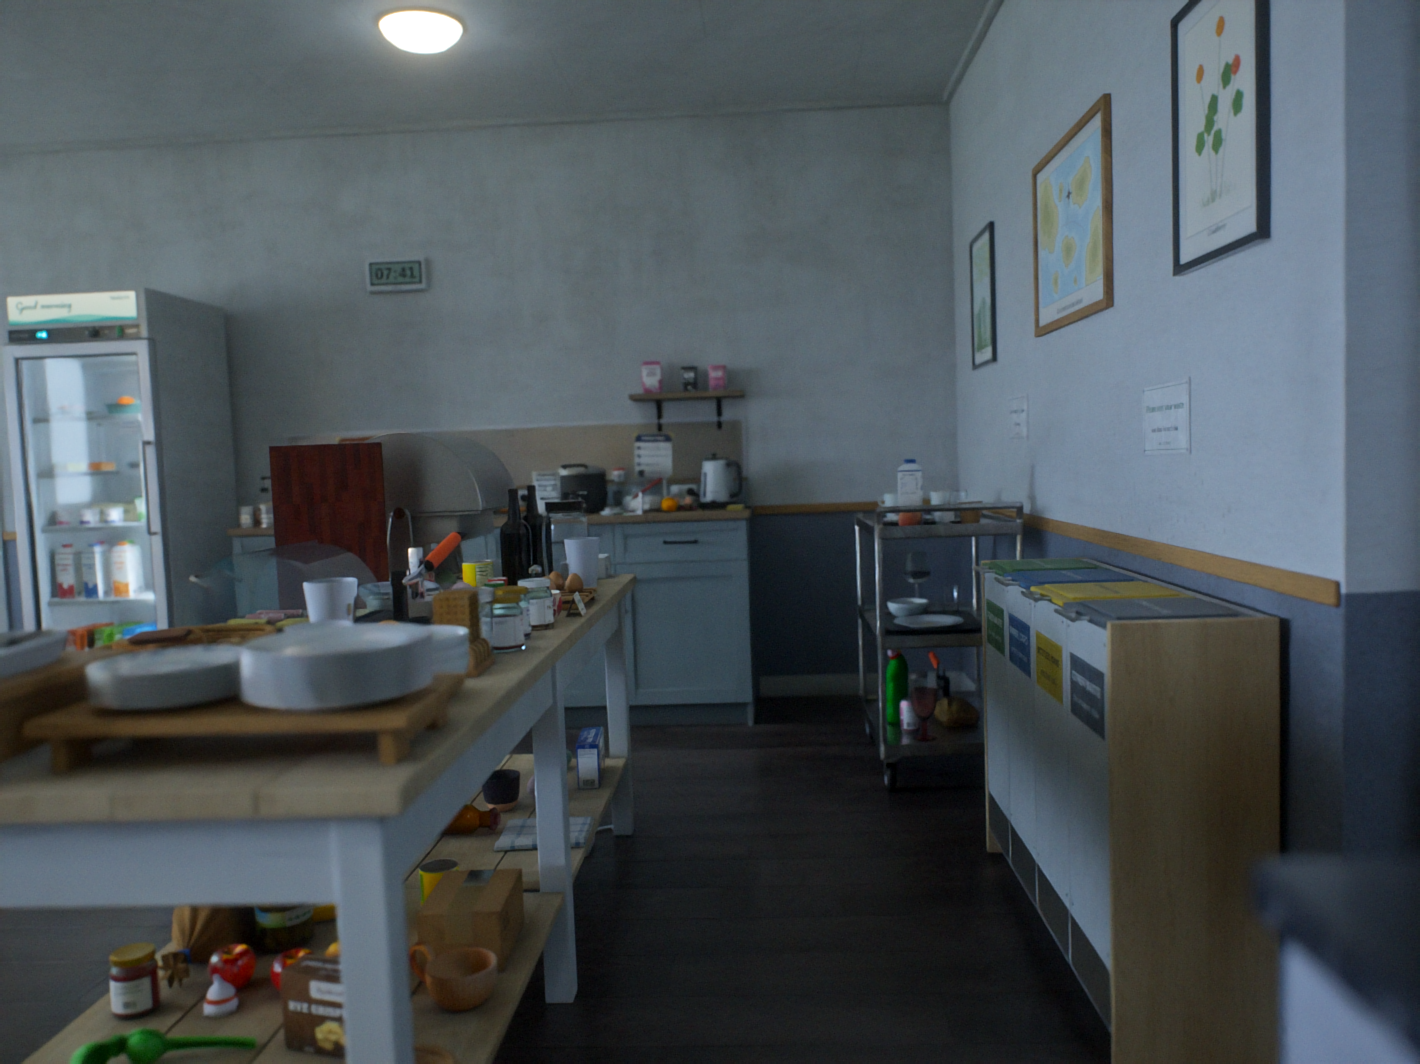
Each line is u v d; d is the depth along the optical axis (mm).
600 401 4999
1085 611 1980
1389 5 1591
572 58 4220
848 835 3174
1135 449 2562
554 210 4949
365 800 1160
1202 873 1854
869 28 4030
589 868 2990
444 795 1464
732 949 2465
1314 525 1733
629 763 3235
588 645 2654
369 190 4984
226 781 1202
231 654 1379
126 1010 1753
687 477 5000
